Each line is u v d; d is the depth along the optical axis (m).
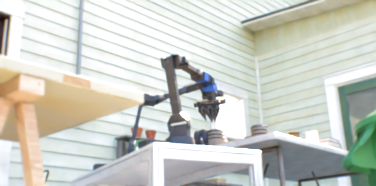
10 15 3.761
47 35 3.981
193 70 2.142
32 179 1.212
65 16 4.176
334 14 5.727
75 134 3.940
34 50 3.843
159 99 2.493
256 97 6.186
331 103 5.477
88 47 4.283
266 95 6.165
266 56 6.303
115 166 1.915
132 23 4.787
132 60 4.662
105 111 1.532
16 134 1.788
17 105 1.258
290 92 5.909
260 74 6.306
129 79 4.553
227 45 5.989
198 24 5.637
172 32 5.224
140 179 2.392
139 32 4.838
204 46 5.604
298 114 5.763
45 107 1.464
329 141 2.536
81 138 3.972
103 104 1.456
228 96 5.761
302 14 5.932
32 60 3.808
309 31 5.925
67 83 1.267
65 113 1.537
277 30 6.281
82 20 4.231
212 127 5.308
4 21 3.788
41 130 1.743
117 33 4.585
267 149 2.165
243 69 6.119
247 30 6.433
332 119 5.424
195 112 5.182
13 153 3.492
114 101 1.430
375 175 1.704
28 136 1.233
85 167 3.928
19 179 3.481
